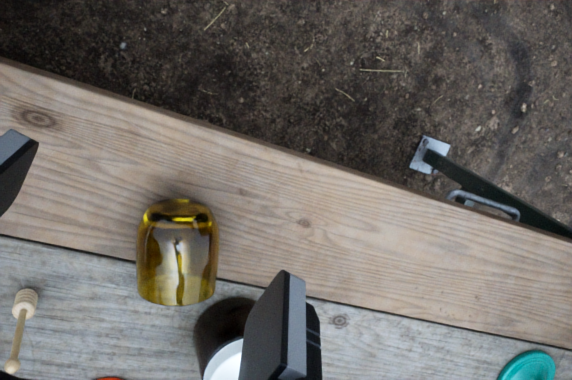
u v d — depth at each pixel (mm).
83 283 562
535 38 1561
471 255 705
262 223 598
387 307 695
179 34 1271
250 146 562
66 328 574
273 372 120
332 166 605
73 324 575
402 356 734
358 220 634
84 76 1243
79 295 565
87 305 572
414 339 729
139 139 526
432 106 1542
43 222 527
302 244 623
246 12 1298
